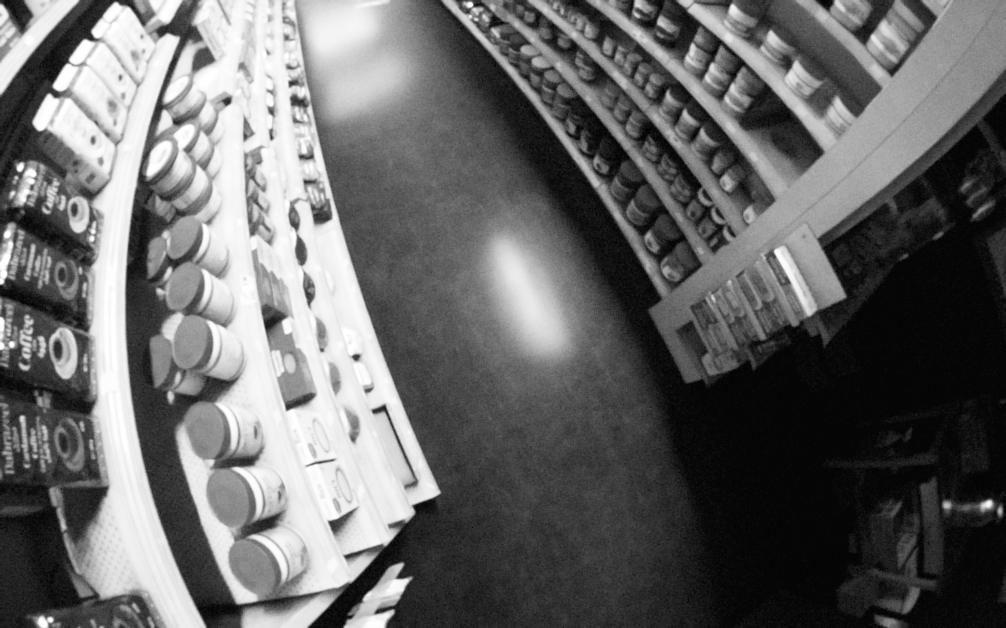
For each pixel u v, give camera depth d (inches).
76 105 9.69
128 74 14.85
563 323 64.20
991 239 18.04
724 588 48.30
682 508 54.09
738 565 49.67
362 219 70.11
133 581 7.25
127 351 22.66
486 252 68.08
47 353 6.99
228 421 17.60
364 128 77.84
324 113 79.97
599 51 52.12
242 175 29.24
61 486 5.86
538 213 70.78
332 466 28.55
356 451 41.72
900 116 12.82
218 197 26.20
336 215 64.91
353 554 31.27
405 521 47.15
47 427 6.07
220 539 18.69
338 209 70.87
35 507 5.87
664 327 61.54
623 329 63.98
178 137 23.28
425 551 52.05
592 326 64.09
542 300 65.42
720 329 43.16
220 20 30.46
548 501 55.05
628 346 63.05
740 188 43.90
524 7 66.29
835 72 27.16
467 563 51.57
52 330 7.55
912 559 31.00
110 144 13.15
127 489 8.89
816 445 56.33
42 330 6.93
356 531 29.17
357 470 31.85
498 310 64.76
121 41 12.71
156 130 28.36
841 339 49.25
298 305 36.15
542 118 77.48
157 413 21.25
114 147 13.65
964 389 27.13
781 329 36.76
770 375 61.27
